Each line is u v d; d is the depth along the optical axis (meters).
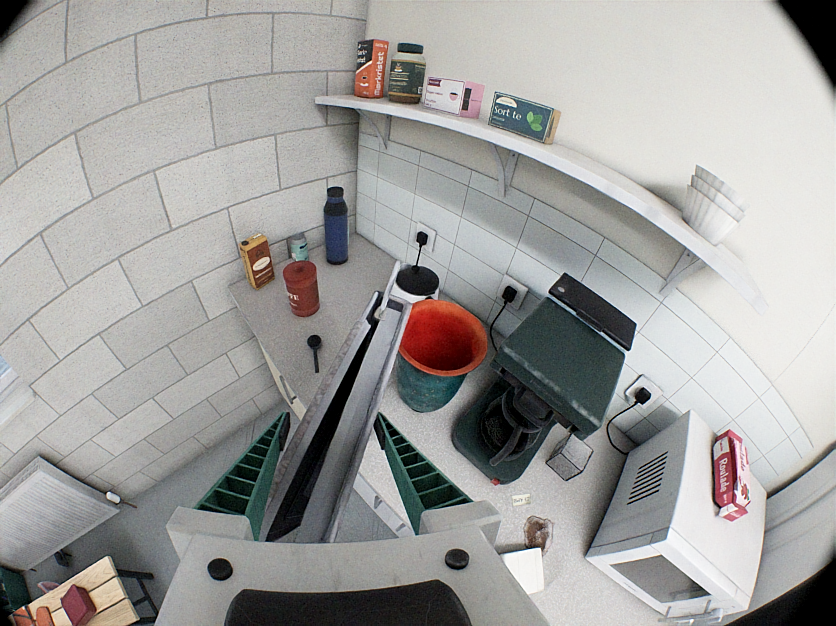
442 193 0.841
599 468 0.621
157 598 0.666
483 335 0.561
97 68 0.236
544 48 0.415
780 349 0.259
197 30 0.372
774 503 0.218
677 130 0.315
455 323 0.623
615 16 0.259
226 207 0.788
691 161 0.323
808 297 0.171
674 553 0.251
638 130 0.380
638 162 0.415
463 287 0.964
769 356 0.289
